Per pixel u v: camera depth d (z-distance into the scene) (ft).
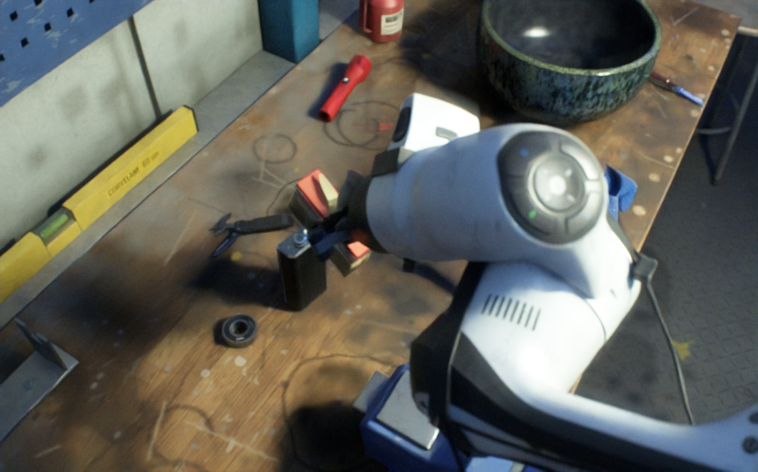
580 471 1.235
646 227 3.453
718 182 7.596
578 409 1.234
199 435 2.723
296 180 3.618
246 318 3.017
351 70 4.028
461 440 1.394
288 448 2.696
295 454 2.681
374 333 3.032
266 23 4.175
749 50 9.300
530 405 1.279
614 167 3.720
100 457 2.657
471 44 4.408
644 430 1.153
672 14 4.675
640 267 1.456
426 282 3.212
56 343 2.972
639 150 3.809
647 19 3.808
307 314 3.089
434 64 4.270
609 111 3.687
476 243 1.365
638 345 6.328
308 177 2.285
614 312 1.464
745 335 6.412
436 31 4.492
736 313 6.568
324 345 2.989
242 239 3.357
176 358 2.938
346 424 2.762
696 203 7.468
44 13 2.761
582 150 1.308
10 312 3.067
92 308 3.089
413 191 1.526
